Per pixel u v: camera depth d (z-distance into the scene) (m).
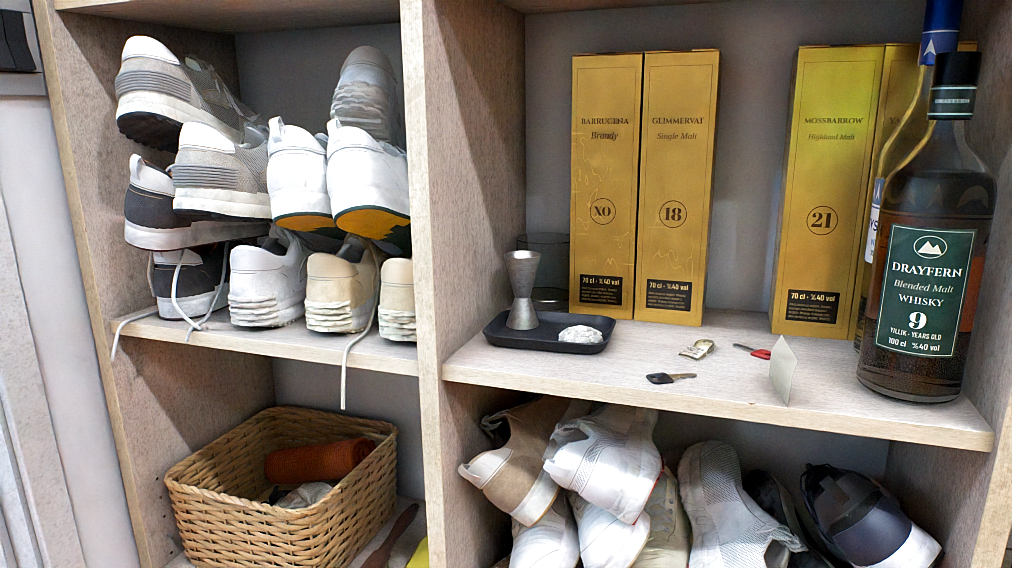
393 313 0.703
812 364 0.656
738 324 0.784
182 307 0.816
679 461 0.826
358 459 1.035
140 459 0.889
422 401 0.679
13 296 0.724
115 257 0.829
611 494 0.672
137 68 0.696
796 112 0.681
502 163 0.800
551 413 0.818
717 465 0.796
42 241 0.765
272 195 0.681
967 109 0.508
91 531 0.855
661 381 0.615
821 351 0.692
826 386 0.603
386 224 0.706
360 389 1.088
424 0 0.573
